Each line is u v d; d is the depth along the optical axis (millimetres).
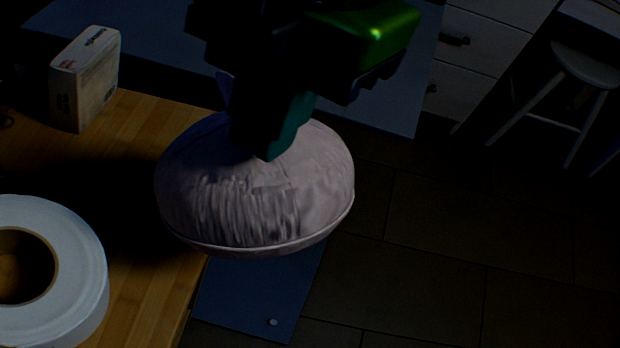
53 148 529
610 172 1985
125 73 1695
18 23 1610
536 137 1988
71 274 399
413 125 680
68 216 430
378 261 1476
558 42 1650
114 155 543
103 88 547
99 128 559
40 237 412
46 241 411
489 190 1748
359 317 1355
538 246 1647
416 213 1612
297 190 363
